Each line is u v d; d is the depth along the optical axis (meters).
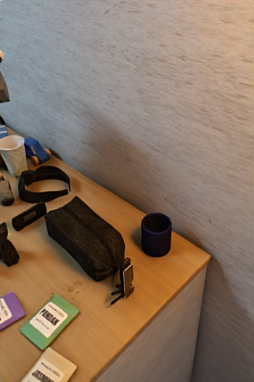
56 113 1.082
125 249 0.873
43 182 1.092
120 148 0.930
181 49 0.650
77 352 0.688
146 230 0.809
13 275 0.831
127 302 0.763
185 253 0.856
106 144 0.969
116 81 0.817
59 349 0.694
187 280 0.802
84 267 0.802
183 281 0.797
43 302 0.773
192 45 0.630
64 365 0.660
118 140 0.920
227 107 0.638
